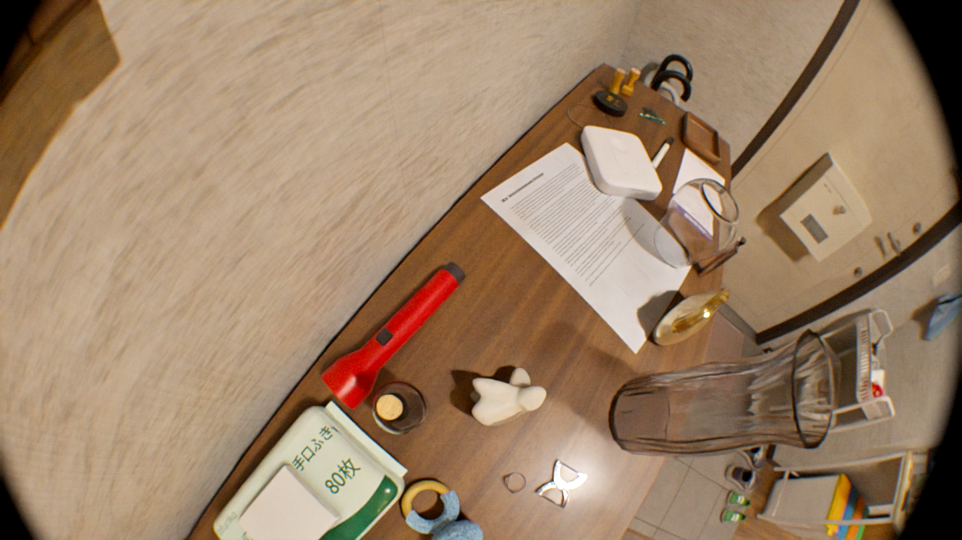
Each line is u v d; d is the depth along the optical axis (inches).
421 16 5.75
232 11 2.51
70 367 2.08
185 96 2.79
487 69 9.76
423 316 10.96
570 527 8.59
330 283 9.72
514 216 14.02
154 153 2.81
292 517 6.67
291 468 7.62
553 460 9.77
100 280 2.60
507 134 15.43
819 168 19.50
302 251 7.63
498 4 7.48
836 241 20.90
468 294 12.34
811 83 14.65
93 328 2.60
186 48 2.30
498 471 9.57
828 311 27.44
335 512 7.17
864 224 15.53
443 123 9.85
